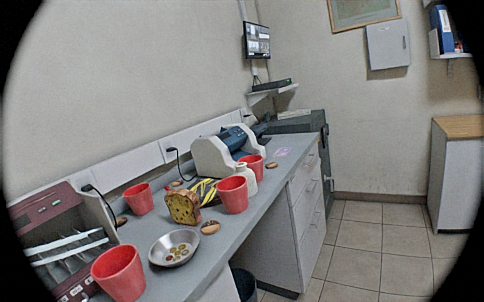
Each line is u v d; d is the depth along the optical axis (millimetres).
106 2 807
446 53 1106
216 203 771
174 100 1117
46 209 478
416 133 1591
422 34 1356
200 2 1296
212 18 1394
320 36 1737
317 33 1740
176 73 1132
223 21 1496
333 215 1904
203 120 1296
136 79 937
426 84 1450
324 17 1669
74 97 721
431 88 1439
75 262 540
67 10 678
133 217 792
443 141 1223
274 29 1912
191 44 1229
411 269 1177
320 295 1204
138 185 857
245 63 1729
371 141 1799
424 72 1432
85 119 754
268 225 1111
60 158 678
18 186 557
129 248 473
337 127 1914
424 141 1575
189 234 591
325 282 1280
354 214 1846
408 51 1386
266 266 1230
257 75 1894
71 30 700
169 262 522
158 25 1035
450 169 1187
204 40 1324
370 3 1461
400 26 1359
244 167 768
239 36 1667
